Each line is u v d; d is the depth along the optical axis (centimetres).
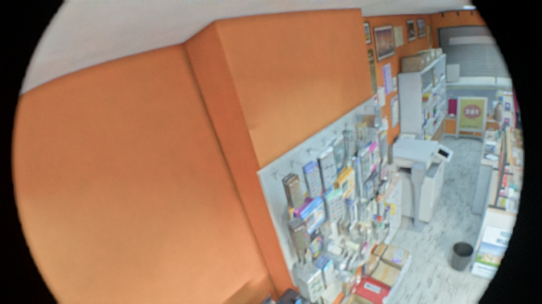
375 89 291.7
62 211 96.5
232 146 137.7
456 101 477.3
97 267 109.5
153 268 131.0
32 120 83.4
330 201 139.3
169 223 134.8
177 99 127.9
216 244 159.8
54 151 91.8
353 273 201.6
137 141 116.9
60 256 96.5
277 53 121.1
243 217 172.9
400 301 220.8
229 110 120.7
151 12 60.8
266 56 116.5
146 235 126.2
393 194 265.6
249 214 168.9
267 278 201.8
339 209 145.3
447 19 426.9
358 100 186.1
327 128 157.2
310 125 148.4
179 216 138.5
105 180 108.7
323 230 172.3
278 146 131.5
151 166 123.6
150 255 129.0
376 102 298.4
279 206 135.0
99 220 108.6
